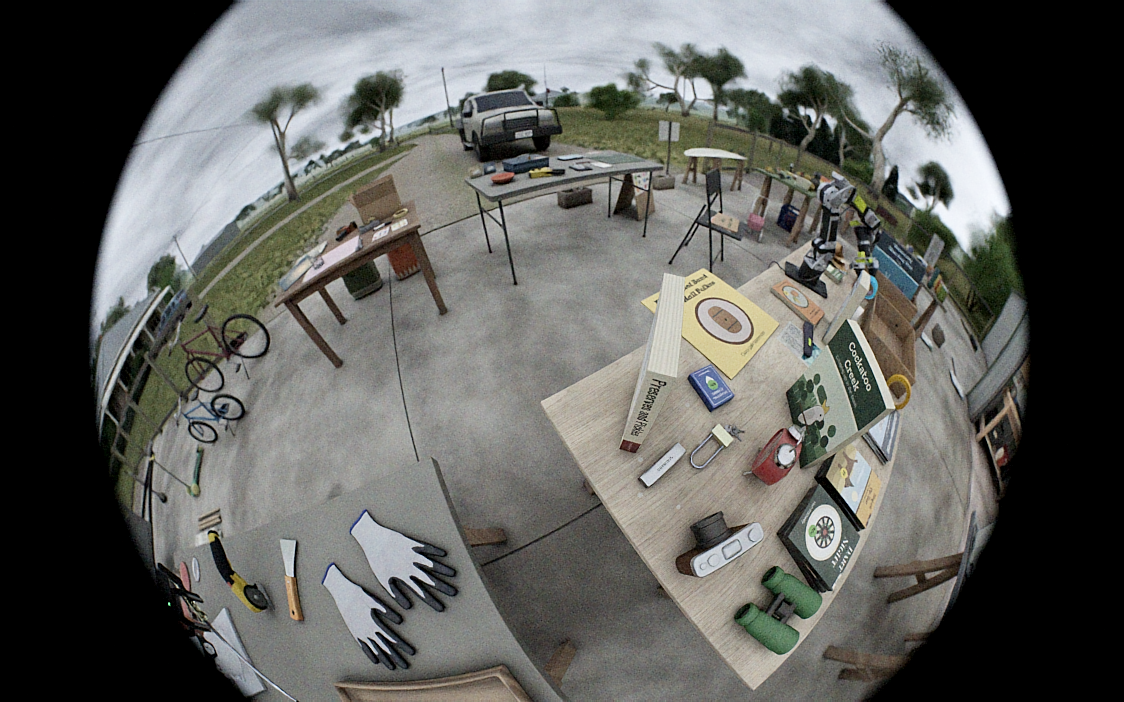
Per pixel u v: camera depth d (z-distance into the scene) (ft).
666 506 1.288
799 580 0.714
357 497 1.329
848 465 1.044
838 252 2.778
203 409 4.215
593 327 5.637
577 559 2.930
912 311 1.539
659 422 1.633
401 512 1.299
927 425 2.449
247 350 6.199
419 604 0.928
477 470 3.835
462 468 3.855
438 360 5.307
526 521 3.317
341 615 0.742
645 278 6.655
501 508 3.446
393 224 4.683
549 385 4.793
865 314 2.025
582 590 2.630
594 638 2.134
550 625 2.300
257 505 2.778
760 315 2.176
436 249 8.533
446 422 4.391
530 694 0.587
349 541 1.117
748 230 8.721
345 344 5.840
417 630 0.809
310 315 6.956
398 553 1.069
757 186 13.763
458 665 0.689
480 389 4.809
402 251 6.923
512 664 0.728
